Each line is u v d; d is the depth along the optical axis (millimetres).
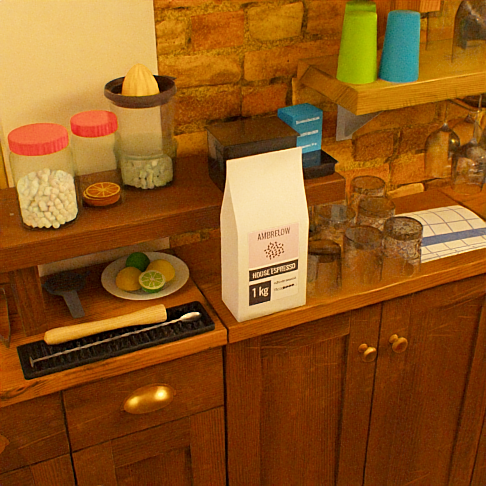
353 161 1637
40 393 1175
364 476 1683
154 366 1273
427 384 1632
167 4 1295
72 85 1291
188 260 1478
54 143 1115
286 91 1477
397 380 1569
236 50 1397
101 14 1255
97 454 1314
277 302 1301
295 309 1326
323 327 1401
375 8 1348
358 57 1282
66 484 1316
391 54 1290
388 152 1663
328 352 1451
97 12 1251
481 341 1627
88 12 1245
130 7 1270
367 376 1522
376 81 1313
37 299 1231
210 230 1563
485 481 1915
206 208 1252
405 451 1717
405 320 1489
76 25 1247
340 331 1426
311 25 1433
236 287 1262
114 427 1301
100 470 1335
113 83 1280
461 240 1525
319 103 1530
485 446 1836
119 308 1333
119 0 1257
